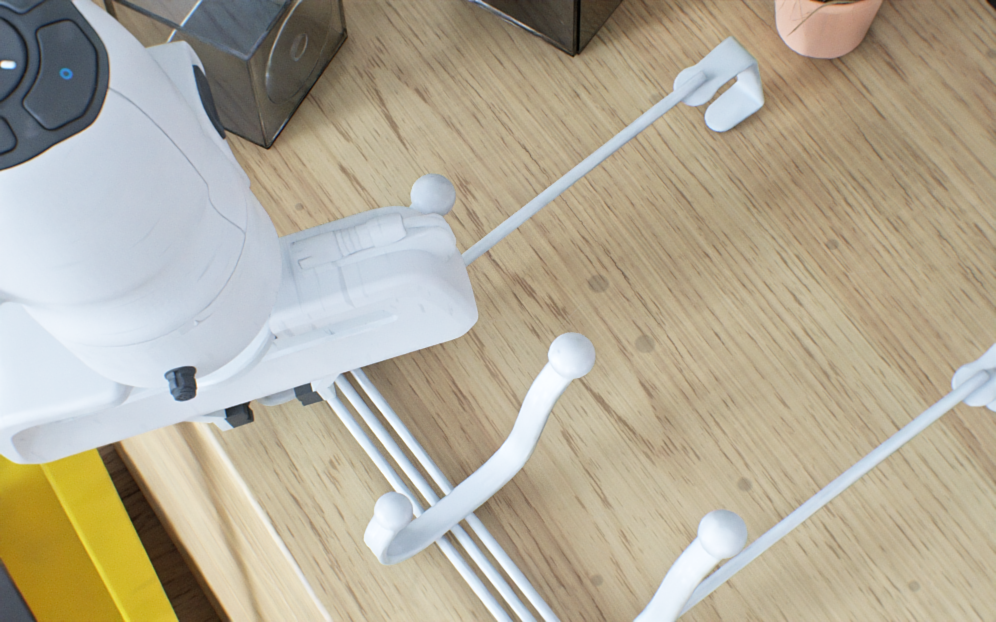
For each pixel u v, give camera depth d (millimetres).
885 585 885
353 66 1017
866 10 973
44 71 605
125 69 621
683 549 895
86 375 790
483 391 932
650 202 976
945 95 1000
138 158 629
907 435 874
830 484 873
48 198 611
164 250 665
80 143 607
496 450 919
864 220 969
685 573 820
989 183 976
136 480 1759
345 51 1021
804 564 890
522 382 934
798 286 953
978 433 917
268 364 821
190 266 692
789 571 889
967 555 891
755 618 880
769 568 890
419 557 896
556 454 917
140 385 751
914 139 989
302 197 982
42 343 798
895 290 951
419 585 890
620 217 973
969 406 923
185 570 1813
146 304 692
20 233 623
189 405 839
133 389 817
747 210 973
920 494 904
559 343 838
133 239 647
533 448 877
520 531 900
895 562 890
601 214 974
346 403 931
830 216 970
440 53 1019
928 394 926
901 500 903
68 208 618
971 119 993
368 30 1026
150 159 634
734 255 962
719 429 921
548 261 963
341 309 789
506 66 1014
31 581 1653
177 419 849
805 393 928
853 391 928
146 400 824
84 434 839
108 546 1096
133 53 631
